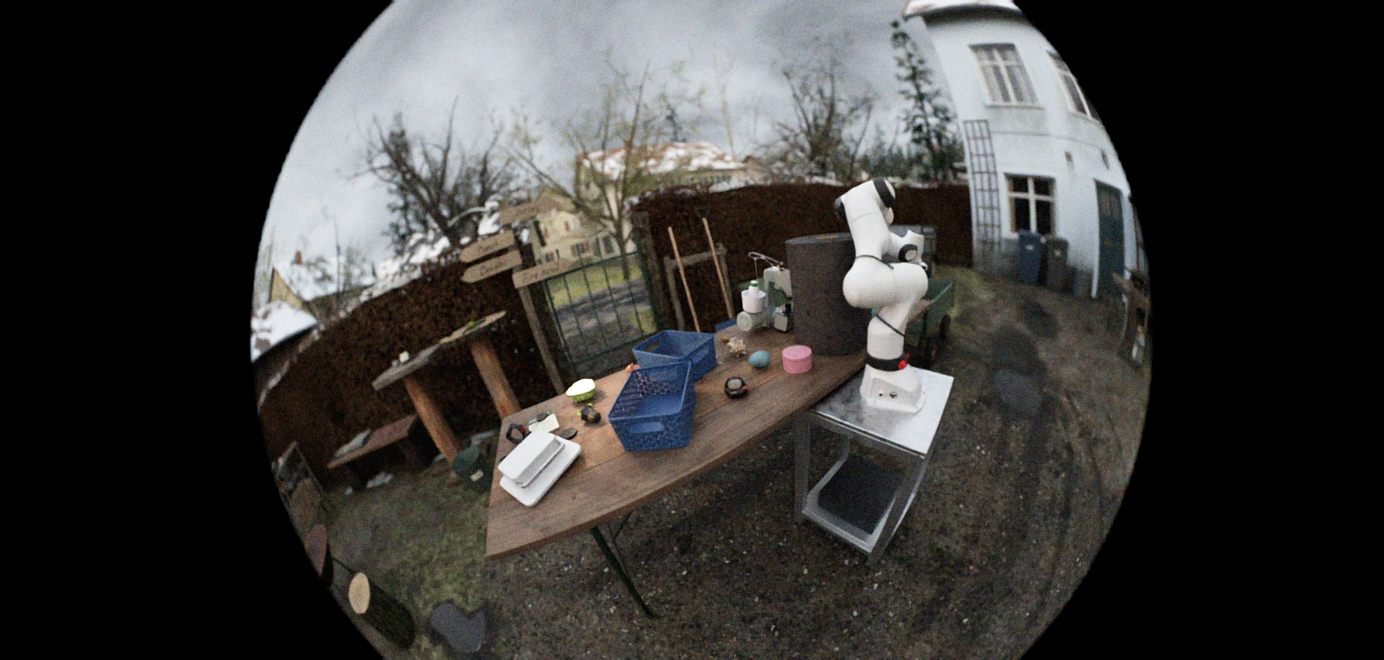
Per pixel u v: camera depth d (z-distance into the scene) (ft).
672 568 3.307
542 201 6.688
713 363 3.583
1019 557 1.392
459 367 7.516
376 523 3.186
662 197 9.273
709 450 2.244
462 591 2.490
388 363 5.680
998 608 1.001
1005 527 1.956
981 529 2.204
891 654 1.365
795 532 3.501
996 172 9.049
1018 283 9.343
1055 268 6.919
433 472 5.323
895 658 1.289
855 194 2.293
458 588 2.518
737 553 3.386
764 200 11.357
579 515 1.755
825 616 2.187
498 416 7.896
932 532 2.626
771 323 4.281
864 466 3.400
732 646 2.092
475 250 6.047
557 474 2.093
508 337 8.188
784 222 11.975
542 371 8.540
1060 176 5.115
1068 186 4.839
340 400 4.400
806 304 3.177
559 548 3.695
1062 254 6.245
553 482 2.040
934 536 2.555
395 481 4.948
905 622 1.673
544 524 1.670
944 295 6.194
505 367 7.982
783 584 2.779
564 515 1.756
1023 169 7.321
